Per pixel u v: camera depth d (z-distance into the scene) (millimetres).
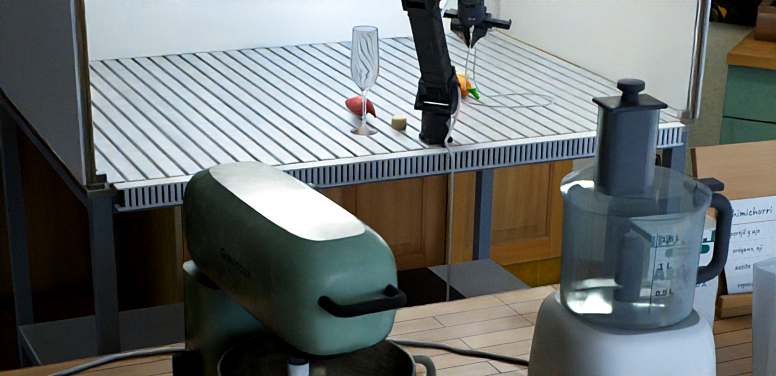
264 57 3766
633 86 1696
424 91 3075
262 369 1661
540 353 1851
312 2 3848
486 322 2179
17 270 3744
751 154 2251
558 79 3625
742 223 2246
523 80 3602
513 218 4573
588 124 3264
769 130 3934
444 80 3042
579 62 3739
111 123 3211
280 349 1543
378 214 4365
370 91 3492
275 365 1670
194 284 1679
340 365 1683
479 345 2104
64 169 2953
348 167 2984
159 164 2924
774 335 2163
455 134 3167
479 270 4237
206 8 3736
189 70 3606
